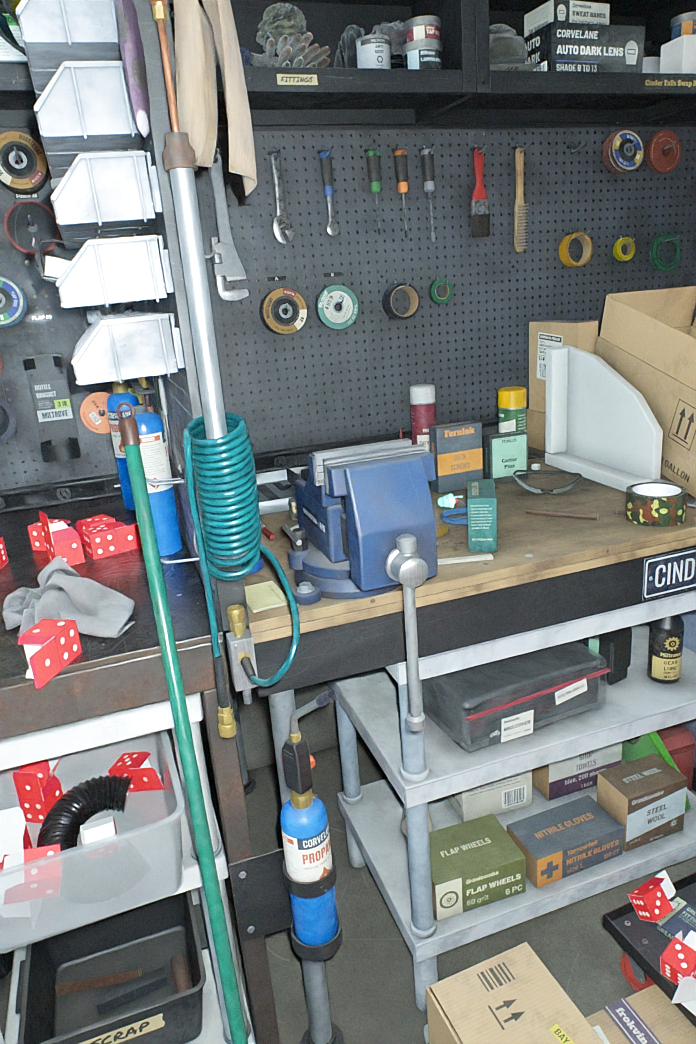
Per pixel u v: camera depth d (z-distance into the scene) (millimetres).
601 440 1675
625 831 1563
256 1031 1292
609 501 1507
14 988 1450
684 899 1522
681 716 1470
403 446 1077
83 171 853
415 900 1392
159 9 761
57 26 807
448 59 1669
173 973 1425
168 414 1319
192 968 1440
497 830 1545
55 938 1474
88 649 1036
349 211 1885
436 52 1576
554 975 1531
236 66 788
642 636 1738
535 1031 1121
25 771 1267
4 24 962
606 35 1728
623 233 2169
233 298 1811
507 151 1982
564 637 1309
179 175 806
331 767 2249
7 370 1721
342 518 1099
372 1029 1450
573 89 1676
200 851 1003
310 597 1123
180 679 1017
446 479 1651
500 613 1236
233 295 1809
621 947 1582
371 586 992
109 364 920
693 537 1330
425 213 1953
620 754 1786
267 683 951
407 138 1883
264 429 1972
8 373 1723
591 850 1531
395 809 1760
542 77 1644
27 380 1741
